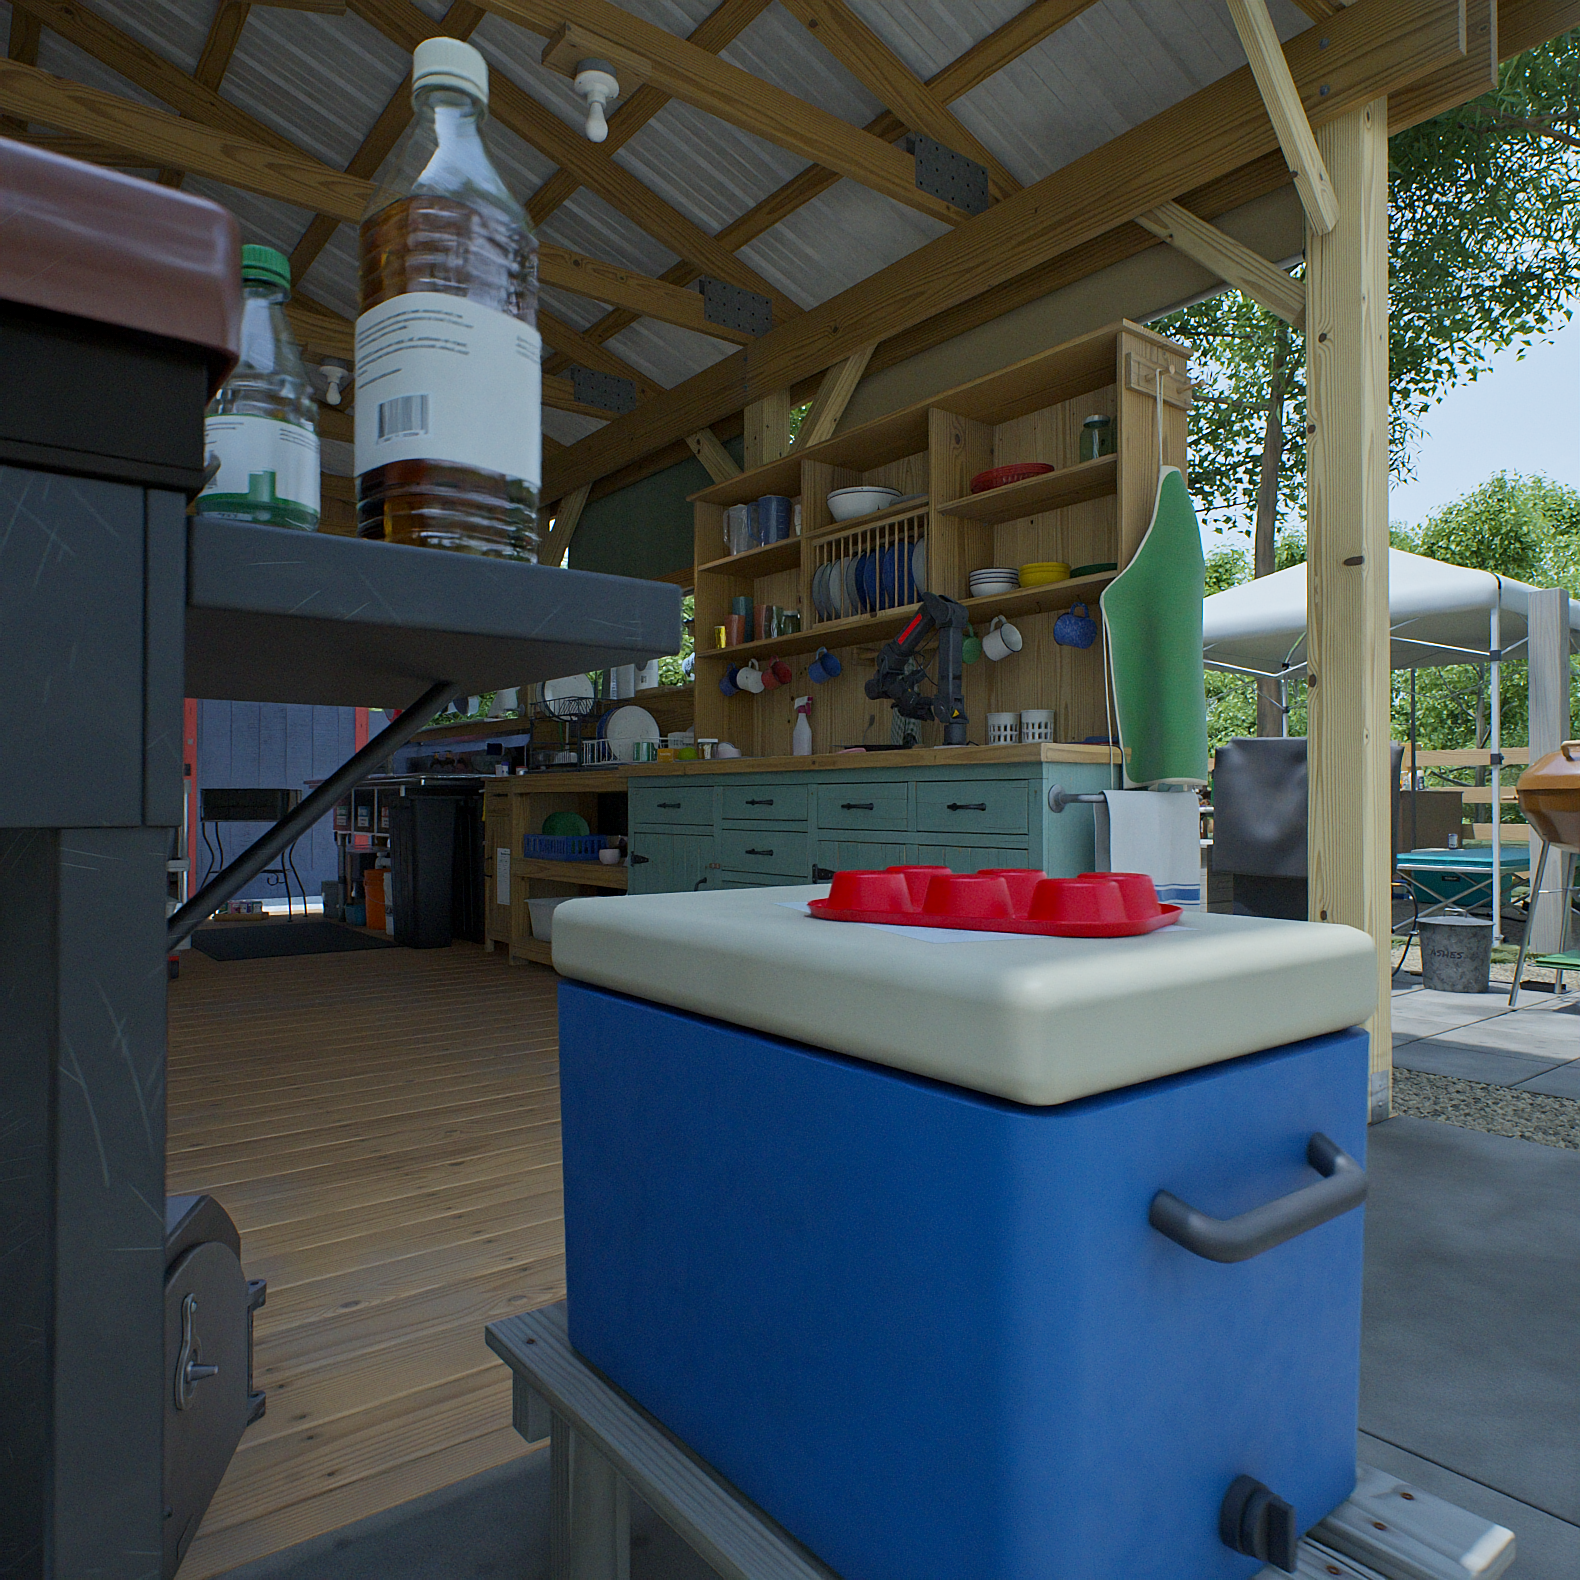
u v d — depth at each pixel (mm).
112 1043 363
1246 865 4825
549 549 6171
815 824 3240
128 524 363
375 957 5446
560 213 4603
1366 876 2617
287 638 478
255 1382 1454
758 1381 755
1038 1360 574
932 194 3510
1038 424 3320
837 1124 684
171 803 370
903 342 4078
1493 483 21671
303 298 5638
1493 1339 1571
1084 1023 576
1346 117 2658
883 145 3382
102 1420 360
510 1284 1749
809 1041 714
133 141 3195
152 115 3225
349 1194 2151
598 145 4111
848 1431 681
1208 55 3202
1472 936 4424
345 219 3581
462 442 524
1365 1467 822
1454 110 11004
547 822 5185
